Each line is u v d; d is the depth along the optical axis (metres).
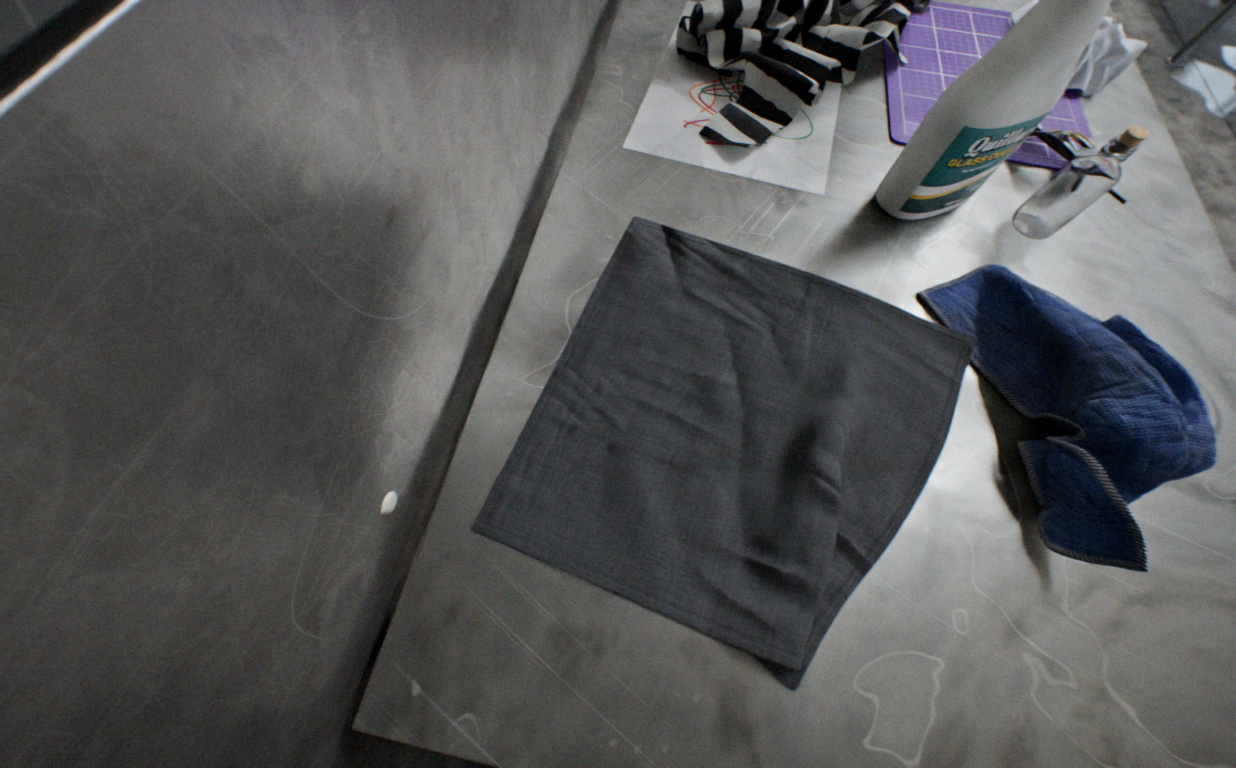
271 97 0.150
